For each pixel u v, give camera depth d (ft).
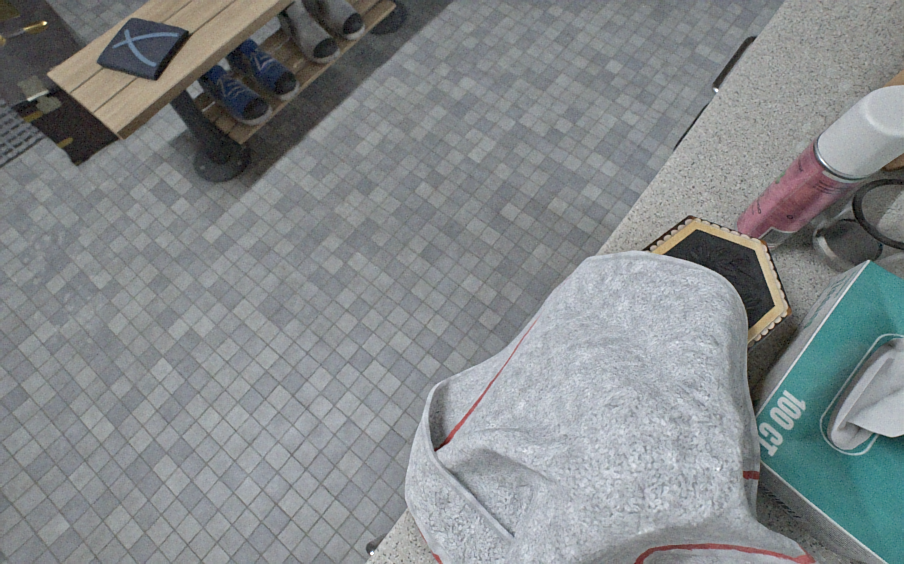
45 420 4.372
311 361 4.488
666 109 5.426
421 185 5.176
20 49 4.933
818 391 1.353
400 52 5.907
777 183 1.489
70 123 5.079
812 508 1.255
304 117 5.584
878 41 2.035
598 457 0.959
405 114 5.546
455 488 1.350
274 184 5.250
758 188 1.795
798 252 1.692
